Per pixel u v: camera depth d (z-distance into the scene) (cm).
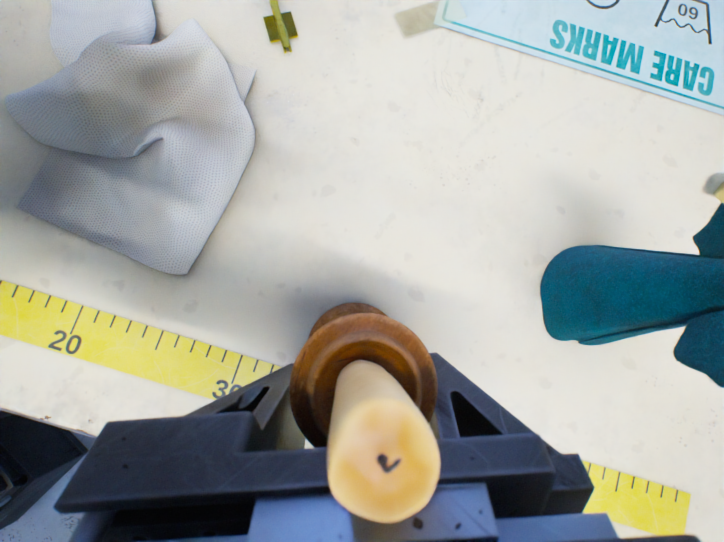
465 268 25.0
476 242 25.3
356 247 24.6
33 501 36.7
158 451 7.1
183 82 23.0
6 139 23.7
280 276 24.0
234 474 6.7
